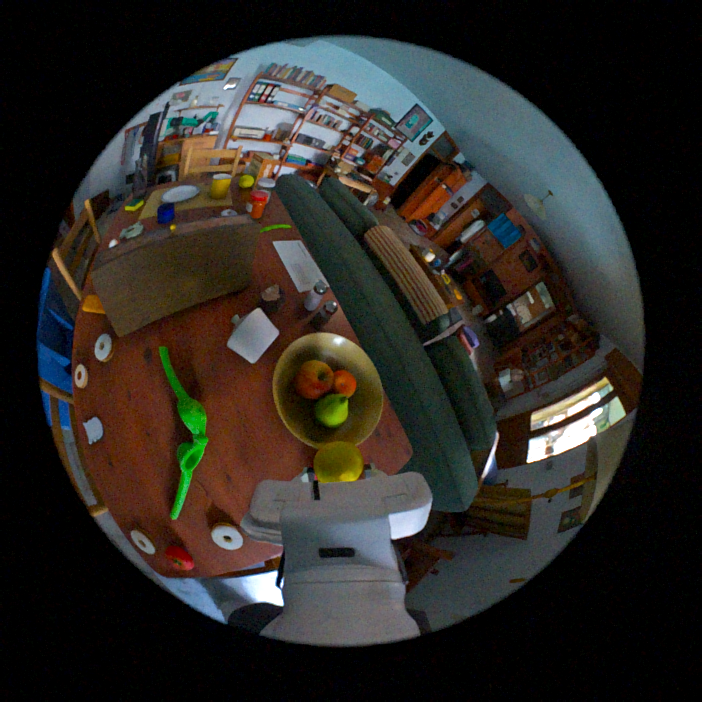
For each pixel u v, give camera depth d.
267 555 0.179
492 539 0.509
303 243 0.607
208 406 0.282
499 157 1.217
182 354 0.290
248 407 0.322
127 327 0.201
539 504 0.444
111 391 0.161
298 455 0.325
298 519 0.072
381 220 3.355
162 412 0.224
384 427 0.448
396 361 0.544
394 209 4.575
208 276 0.305
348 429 0.370
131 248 0.138
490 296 3.819
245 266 0.361
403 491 0.155
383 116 1.340
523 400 2.041
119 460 0.116
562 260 1.665
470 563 0.407
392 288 0.712
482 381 2.591
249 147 1.459
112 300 0.143
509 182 1.695
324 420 0.327
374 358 0.598
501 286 3.419
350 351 0.426
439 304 0.611
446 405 0.538
